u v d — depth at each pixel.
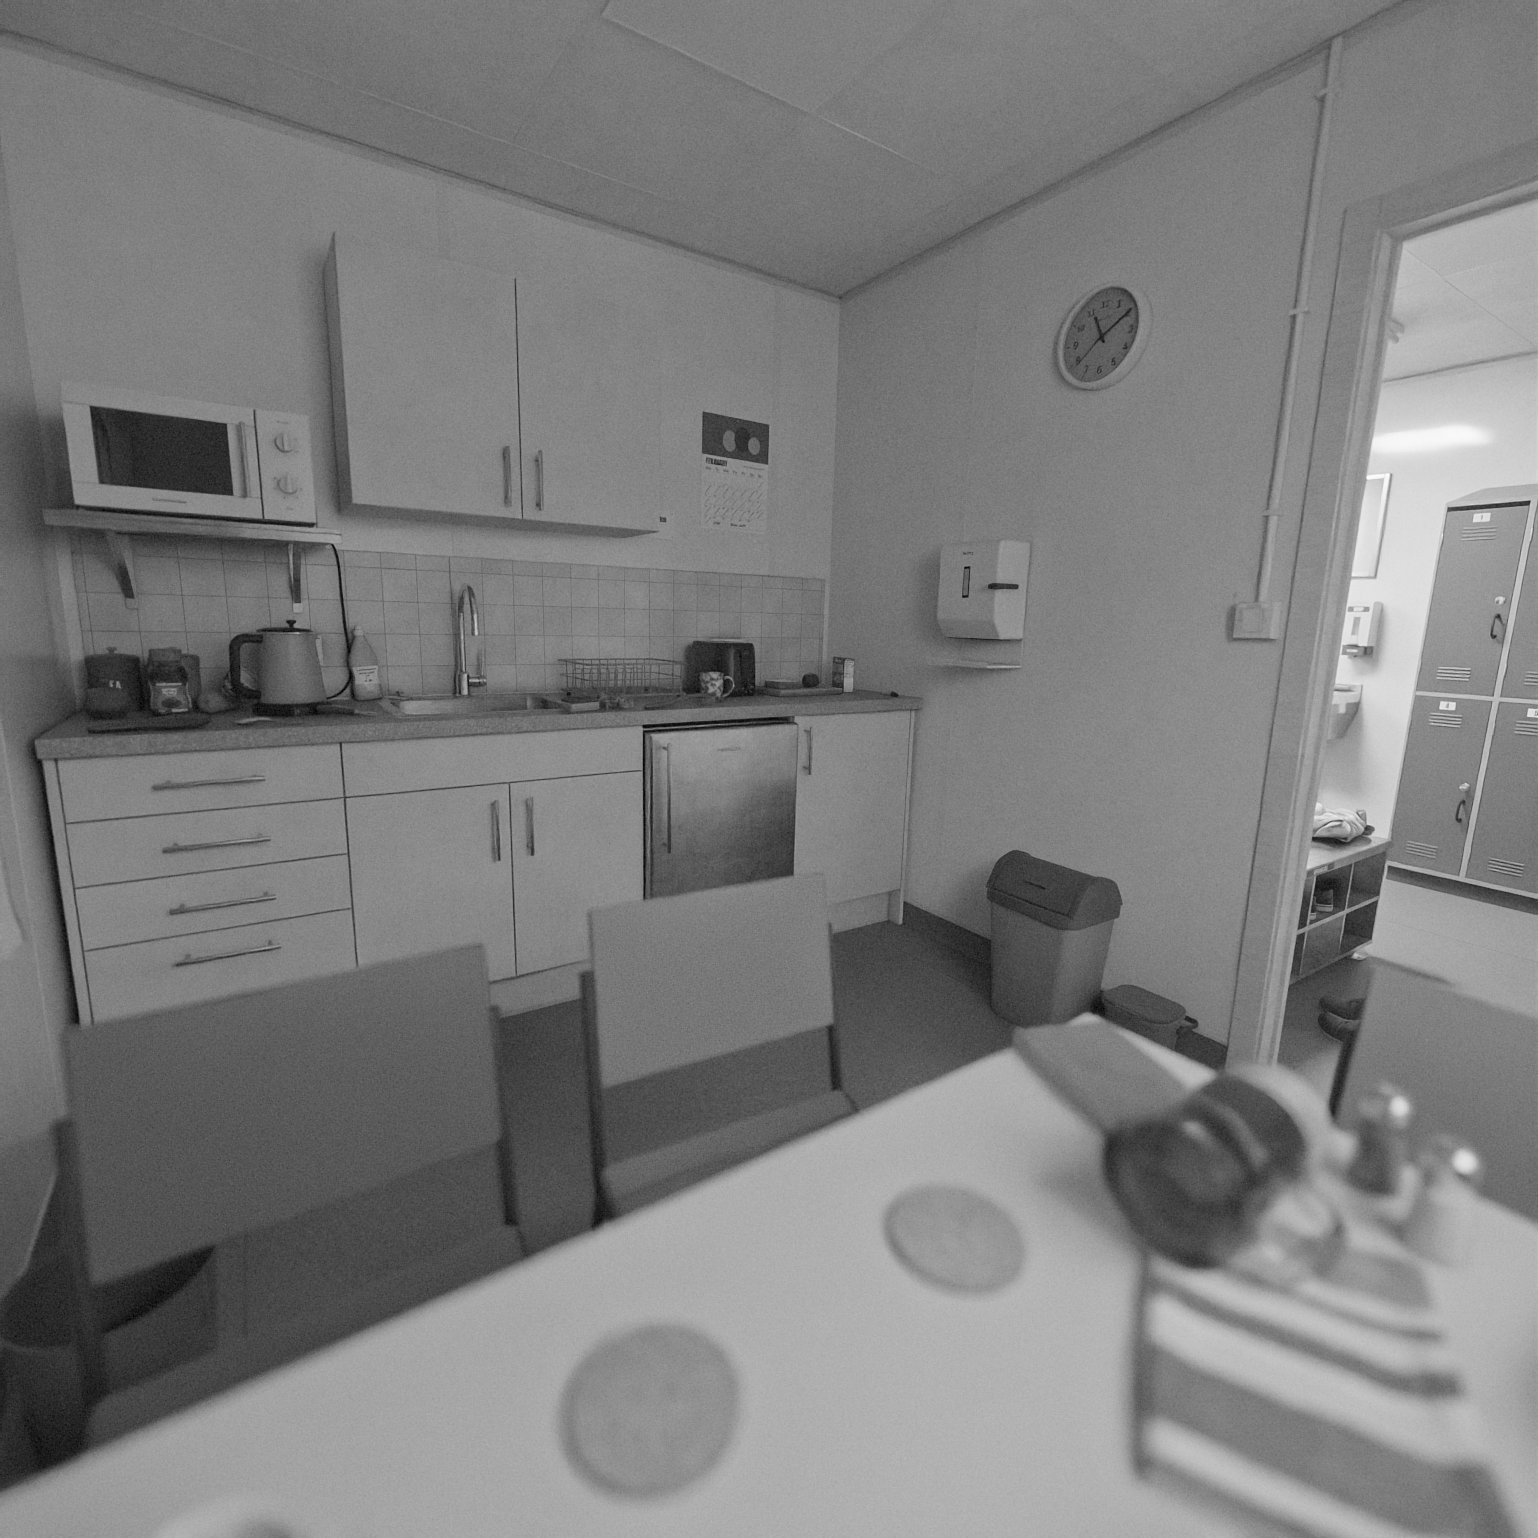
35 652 1.711
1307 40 1.714
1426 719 3.624
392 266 2.027
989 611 2.449
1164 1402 0.439
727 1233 0.572
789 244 2.705
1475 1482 0.397
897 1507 0.398
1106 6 1.634
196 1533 0.302
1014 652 2.549
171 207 2.003
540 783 2.190
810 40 1.743
